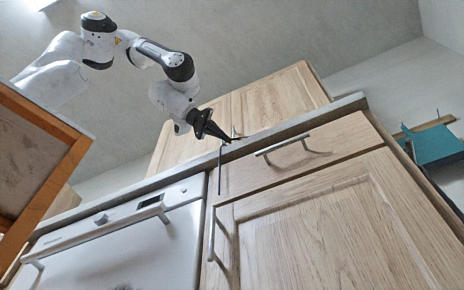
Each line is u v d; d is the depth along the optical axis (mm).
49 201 543
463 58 1864
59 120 682
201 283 635
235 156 918
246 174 816
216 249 660
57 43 1092
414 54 2132
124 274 741
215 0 2143
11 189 784
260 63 2371
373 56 2354
